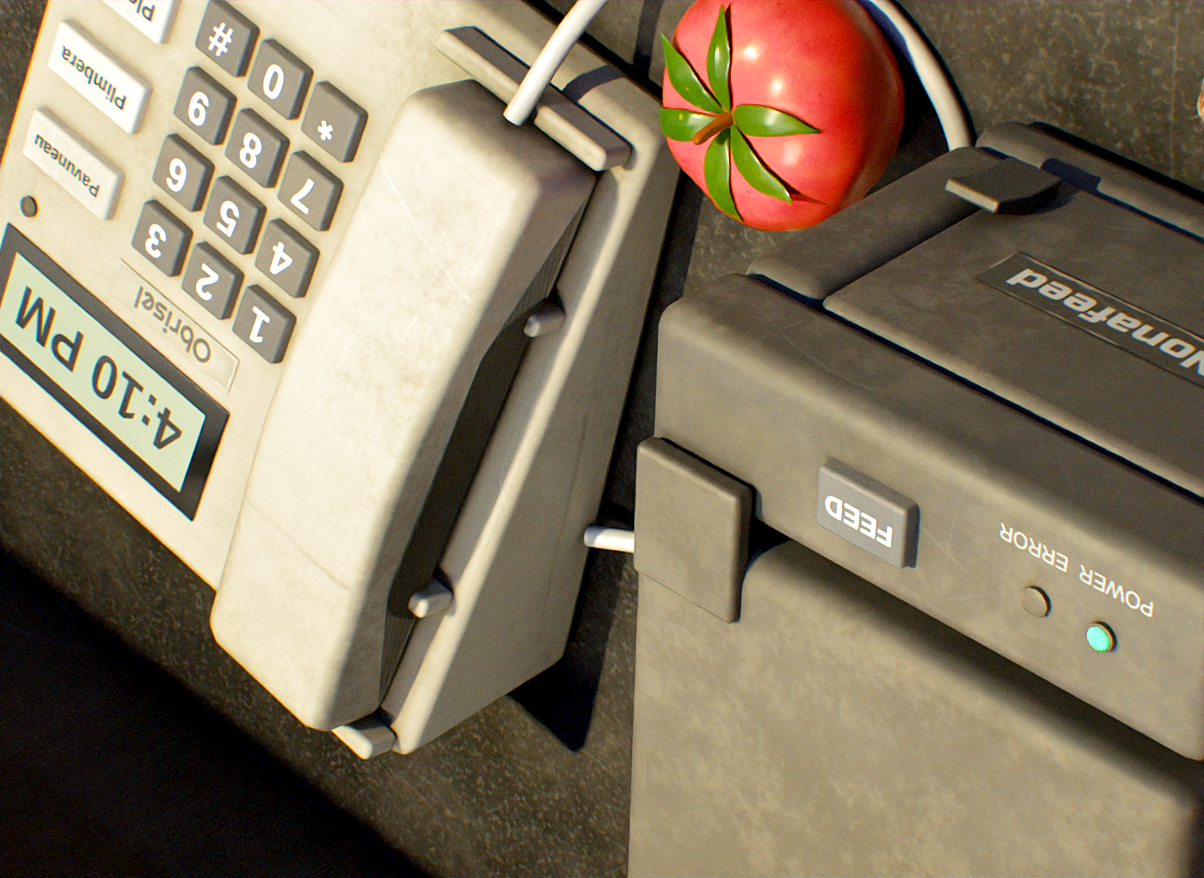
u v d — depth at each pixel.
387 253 0.811
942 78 0.751
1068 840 0.636
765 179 0.744
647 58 0.823
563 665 0.947
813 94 0.735
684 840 0.723
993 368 0.650
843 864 0.687
